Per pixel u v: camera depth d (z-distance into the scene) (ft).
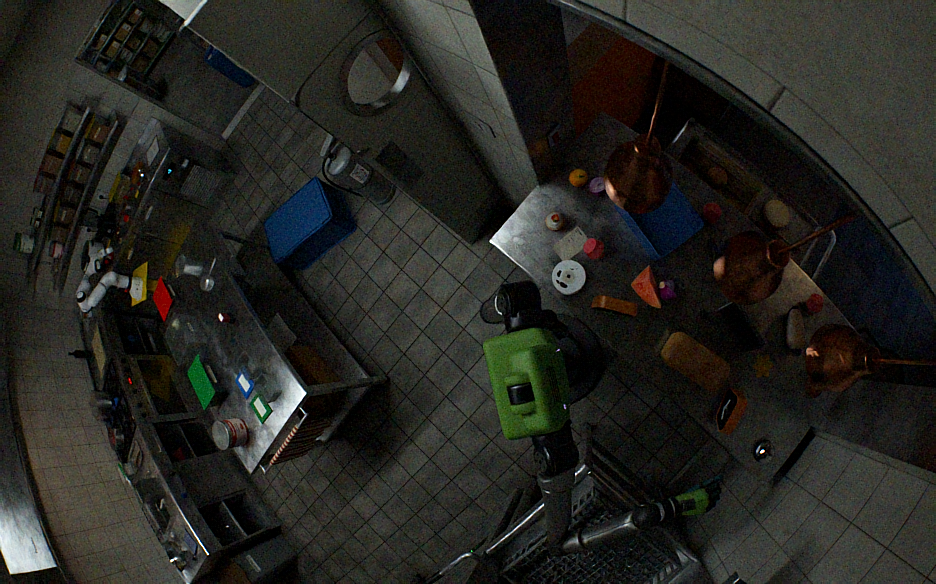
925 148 0.493
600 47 3.959
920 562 0.797
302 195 8.257
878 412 2.179
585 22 8.081
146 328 10.248
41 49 3.379
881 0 0.329
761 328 3.603
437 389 7.885
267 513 8.533
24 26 2.382
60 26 3.524
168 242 9.451
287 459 5.822
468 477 7.465
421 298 8.235
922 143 0.495
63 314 8.131
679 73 6.272
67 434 5.784
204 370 5.653
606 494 4.083
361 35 2.816
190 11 3.104
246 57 2.168
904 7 0.278
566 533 3.366
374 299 8.540
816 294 3.318
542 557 4.136
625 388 6.906
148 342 10.384
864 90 0.591
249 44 2.108
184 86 13.215
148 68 15.082
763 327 3.597
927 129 0.449
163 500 5.997
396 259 8.517
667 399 6.655
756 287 2.334
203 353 6.143
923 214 0.633
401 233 8.569
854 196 0.909
